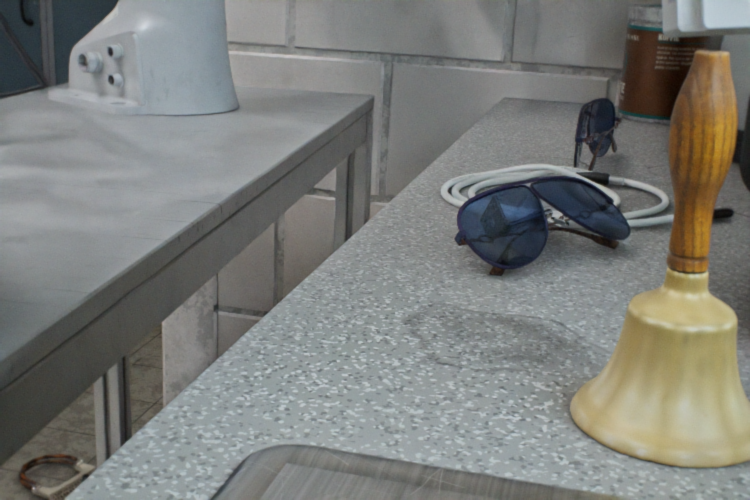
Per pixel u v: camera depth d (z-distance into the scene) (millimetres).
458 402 447
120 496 360
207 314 1636
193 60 1082
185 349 1664
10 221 657
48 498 2029
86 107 1105
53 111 1075
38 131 962
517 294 593
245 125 1042
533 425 428
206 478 375
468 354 501
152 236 638
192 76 1084
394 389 457
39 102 1129
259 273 1591
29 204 701
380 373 474
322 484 369
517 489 369
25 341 467
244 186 782
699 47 1216
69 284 543
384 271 625
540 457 401
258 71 1502
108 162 842
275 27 1477
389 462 384
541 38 1383
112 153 878
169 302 649
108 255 596
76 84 1151
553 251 683
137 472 377
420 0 1412
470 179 866
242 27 1491
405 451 401
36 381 484
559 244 700
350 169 1301
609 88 1383
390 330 528
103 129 986
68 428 2344
